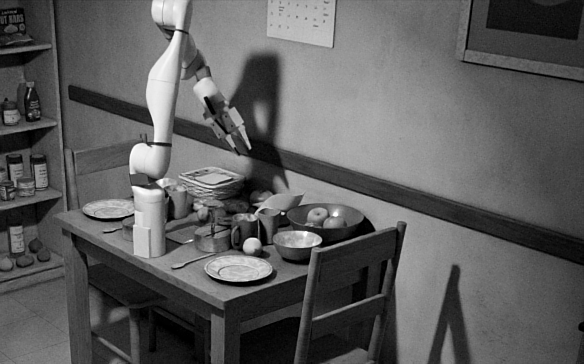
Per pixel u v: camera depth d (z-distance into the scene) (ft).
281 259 9.220
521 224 8.198
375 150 9.357
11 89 14.393
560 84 7.584
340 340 9.712
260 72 10.363
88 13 12.741
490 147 8.282
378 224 9.613
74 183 11.073
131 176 8.993
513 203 8.259
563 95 7.591
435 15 8.341
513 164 8.146
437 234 9.038
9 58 14.185
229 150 11.126
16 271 14.663
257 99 10.530
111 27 12.402
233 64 10.682
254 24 10.219
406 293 9.580
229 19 10.517
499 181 8.309
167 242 9.676
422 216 9.122
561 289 8.124
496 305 8.724
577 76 7.361
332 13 9.265
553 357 8.390
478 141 8.363
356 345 10.000
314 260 8.002
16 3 13.929
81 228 10.083
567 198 7.828
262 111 10.521
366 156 9.476
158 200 9.052
